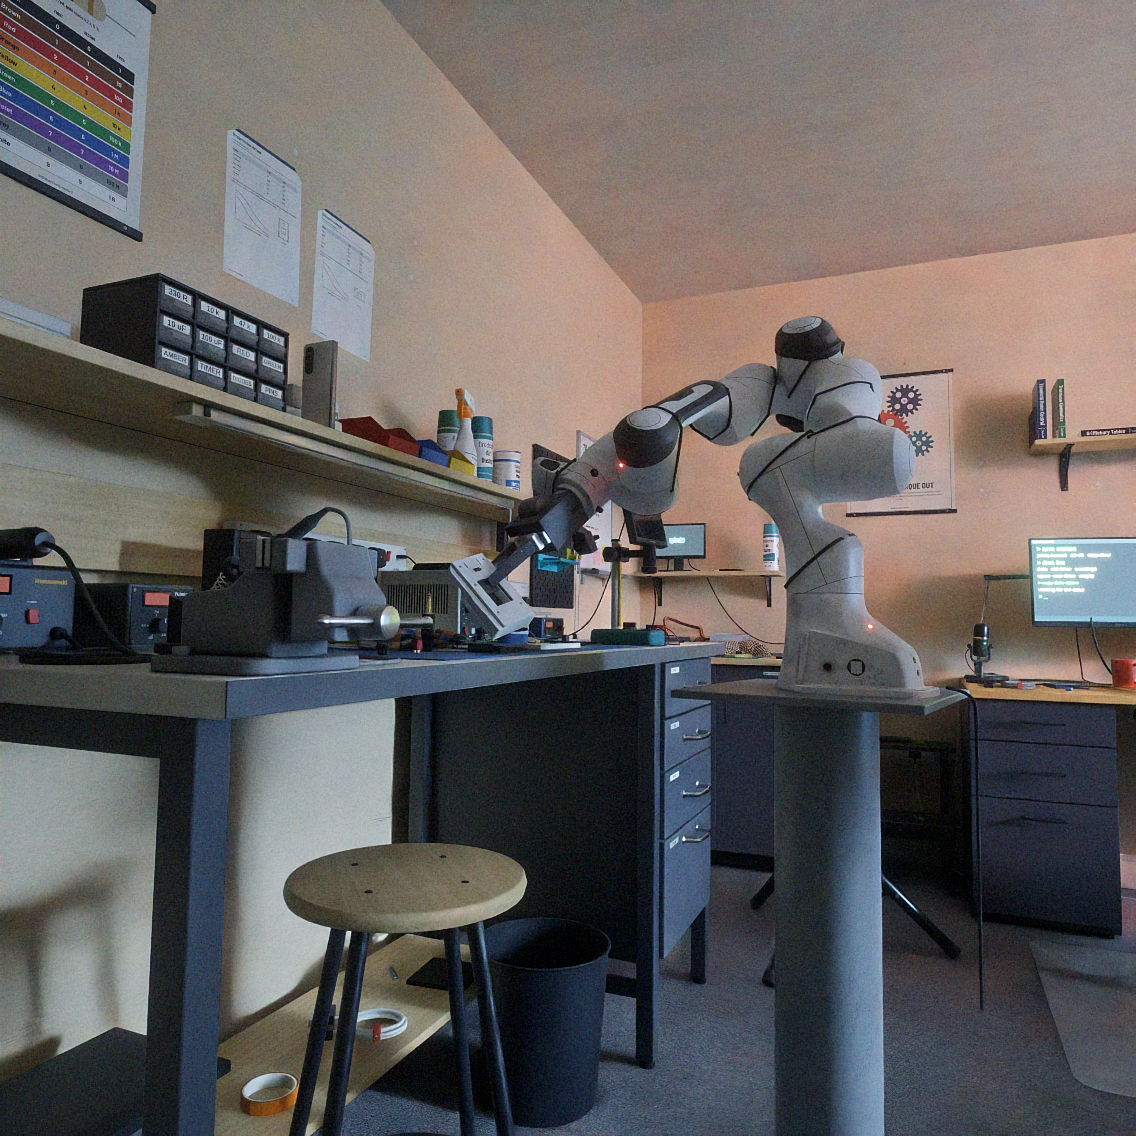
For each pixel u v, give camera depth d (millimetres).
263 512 1628
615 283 3672
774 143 2668
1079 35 2161
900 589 3469
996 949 2469
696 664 2119
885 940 2527
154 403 1182
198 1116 668
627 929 1852
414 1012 1618
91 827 1325
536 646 1416
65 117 1298
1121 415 3202
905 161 2760
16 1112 1029
